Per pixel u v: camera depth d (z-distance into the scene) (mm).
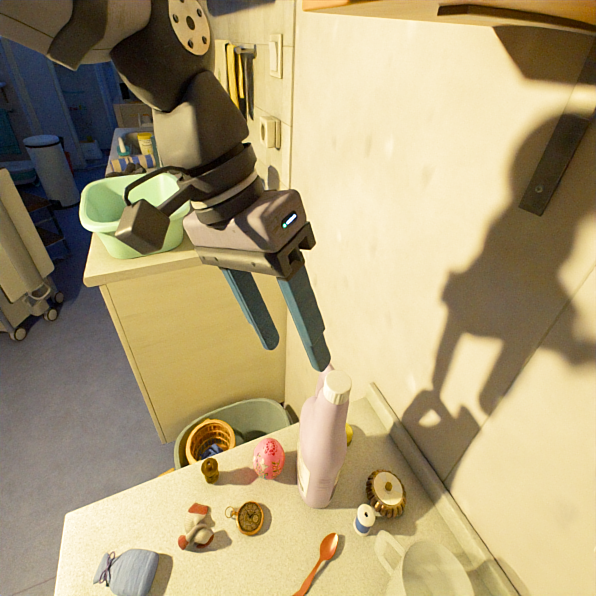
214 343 1104
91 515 496
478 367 405
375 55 471
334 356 833
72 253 2630
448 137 381
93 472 1326
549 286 307
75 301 2162
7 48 3316
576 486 320
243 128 232
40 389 1623
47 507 1224
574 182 273
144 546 468
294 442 598
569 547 338
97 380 1677
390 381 604
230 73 965
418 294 484
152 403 1144
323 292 821
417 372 523
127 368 1744
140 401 1590
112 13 157
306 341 304
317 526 495
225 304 1029
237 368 1223
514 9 173
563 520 339
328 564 460
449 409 469
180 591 432
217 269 944
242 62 1067
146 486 531
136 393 1625
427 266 455
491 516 432
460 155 370
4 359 1763
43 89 3613
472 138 352
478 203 361
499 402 385
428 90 395
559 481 335
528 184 303
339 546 477
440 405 485
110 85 4459
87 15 150
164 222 205
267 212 221
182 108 205
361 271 627
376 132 503
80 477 1309
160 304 932
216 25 1302
